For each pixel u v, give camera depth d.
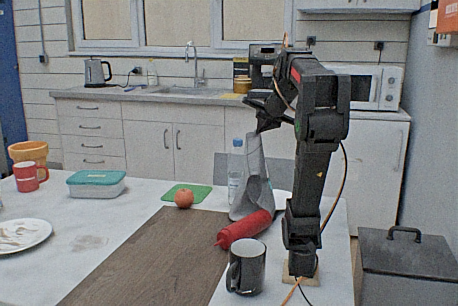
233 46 2.950
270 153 2.453
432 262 1.249
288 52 0.804
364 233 1.444
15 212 1.131
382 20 2.599
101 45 3.223
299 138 0.651
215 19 2.924
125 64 3.151
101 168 2.815
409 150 2.302
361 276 1.270
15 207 1.166
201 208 1.173
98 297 0.755
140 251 0.927
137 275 0.830
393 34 2.596
